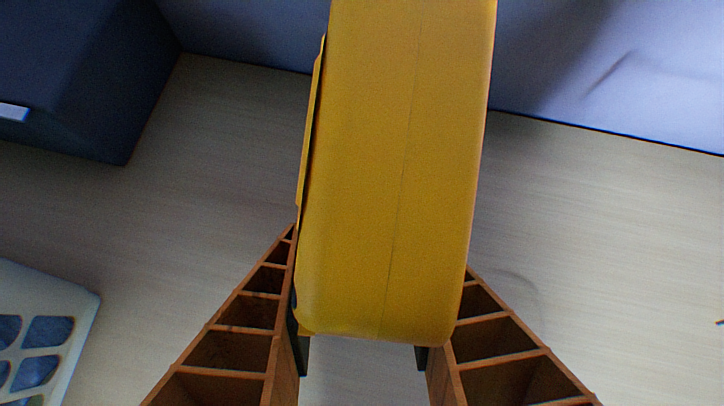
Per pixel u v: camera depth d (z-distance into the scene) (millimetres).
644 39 197
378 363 219
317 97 57
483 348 80
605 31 199
